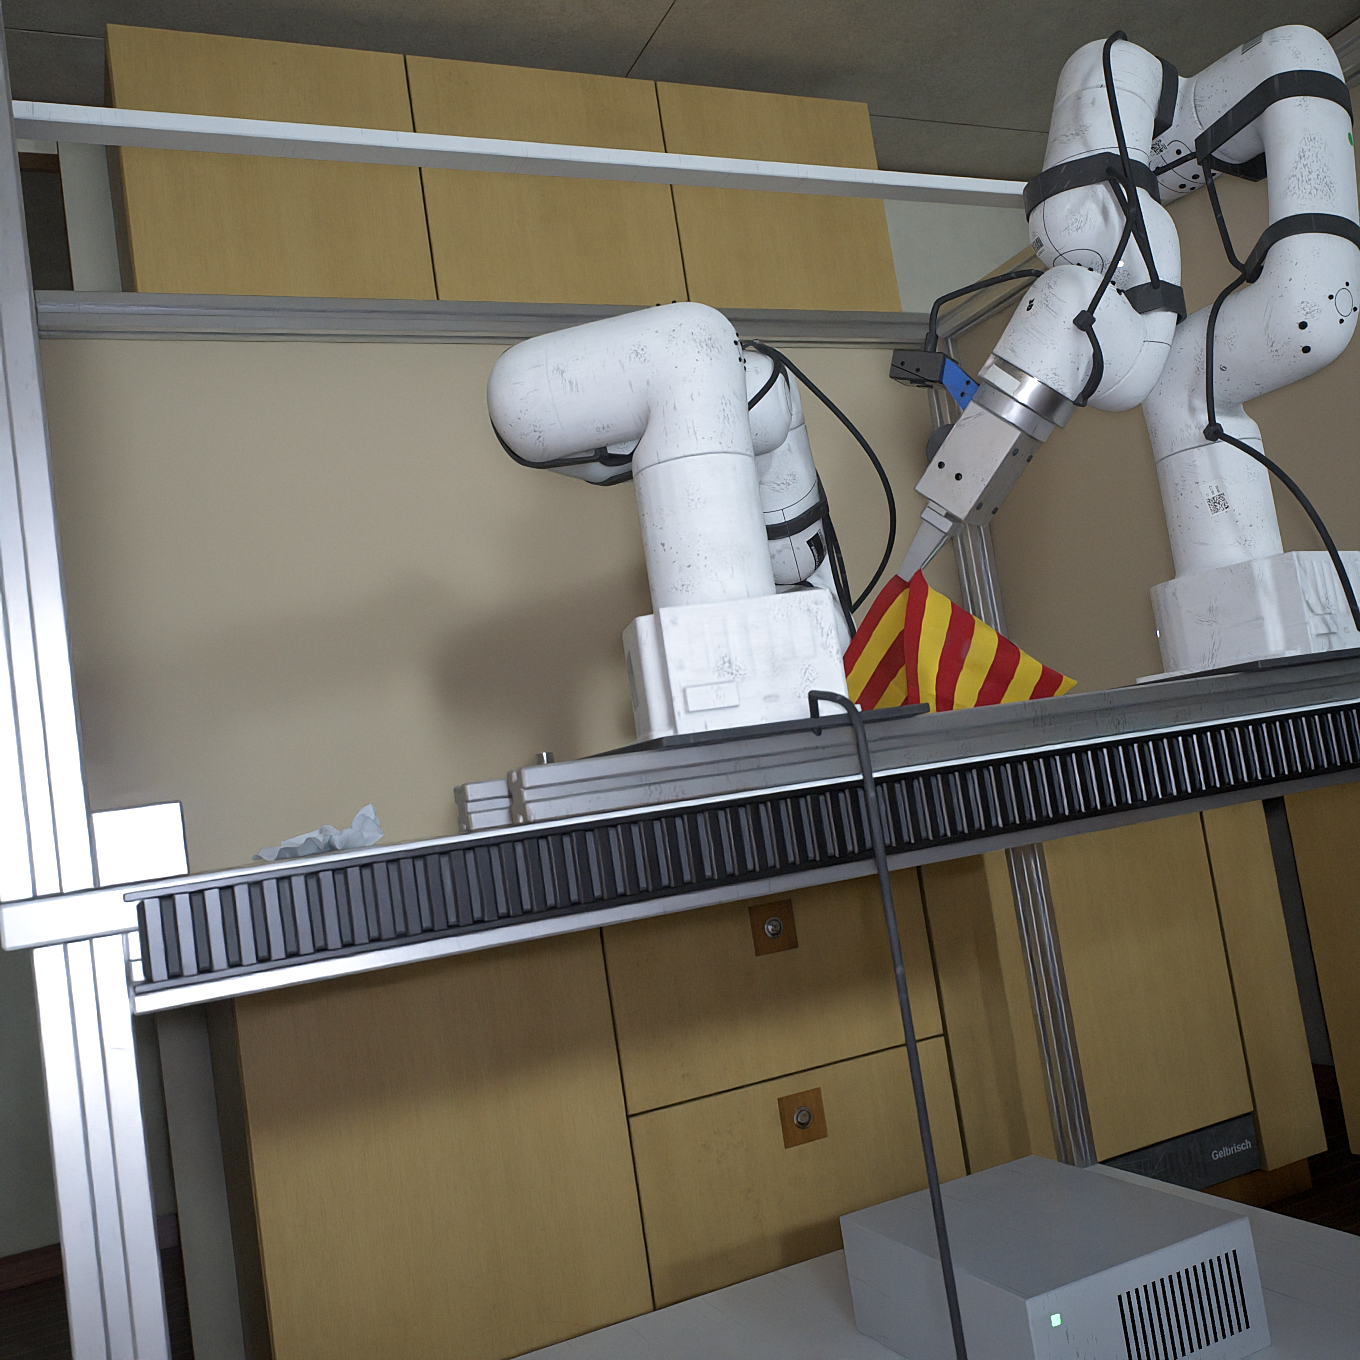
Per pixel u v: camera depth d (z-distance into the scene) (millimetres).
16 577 601
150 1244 586
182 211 1816
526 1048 1636
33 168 2134
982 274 2810
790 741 759
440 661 1569
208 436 1495
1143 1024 2038
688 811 680
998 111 2551
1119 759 808
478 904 631
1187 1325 1172
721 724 749
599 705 1646
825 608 769
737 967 1770
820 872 753
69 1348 2348
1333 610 957
